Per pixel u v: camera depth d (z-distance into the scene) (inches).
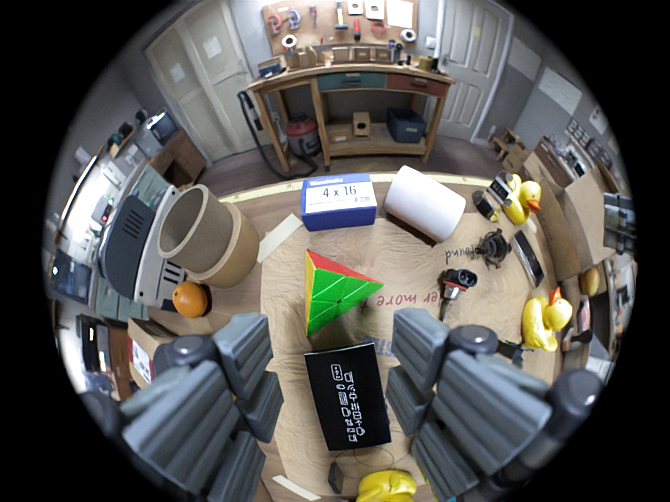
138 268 4.37
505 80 22.54
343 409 4.49
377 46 28.65
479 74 27.14
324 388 4.89
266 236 8.35
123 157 21.93
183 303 5.41
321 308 5.46
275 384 2.08
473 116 48.09
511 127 43.72
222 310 7.04
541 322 3.87
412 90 30.41
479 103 40.34
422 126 42.51
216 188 60.67
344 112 56.33
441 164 55.01
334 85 30.09
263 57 29.14
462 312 6.11
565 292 4.77
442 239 6.27
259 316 2.15
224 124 51.64
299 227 8.38
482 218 7.78
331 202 7.00
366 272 7.26
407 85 28.70
